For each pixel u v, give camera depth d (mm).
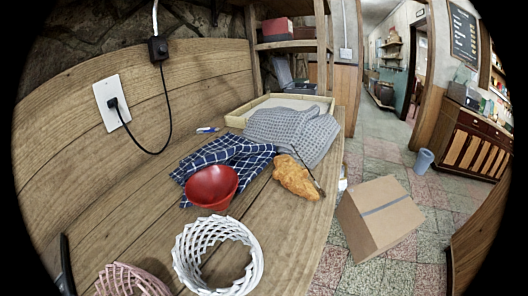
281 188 229
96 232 126
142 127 304
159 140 357
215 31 461
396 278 414
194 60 397
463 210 437
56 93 82
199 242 136
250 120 391
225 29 504
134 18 203
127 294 62
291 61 1104
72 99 124
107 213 169
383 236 509
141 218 176
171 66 336
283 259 133
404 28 1532
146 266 110
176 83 367
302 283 105
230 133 381
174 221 180
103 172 215
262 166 265
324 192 206
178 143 394
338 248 753
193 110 446
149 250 132
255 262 92
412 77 1772
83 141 165
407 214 550
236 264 130
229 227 145
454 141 723
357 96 1596
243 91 658
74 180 141
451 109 727
